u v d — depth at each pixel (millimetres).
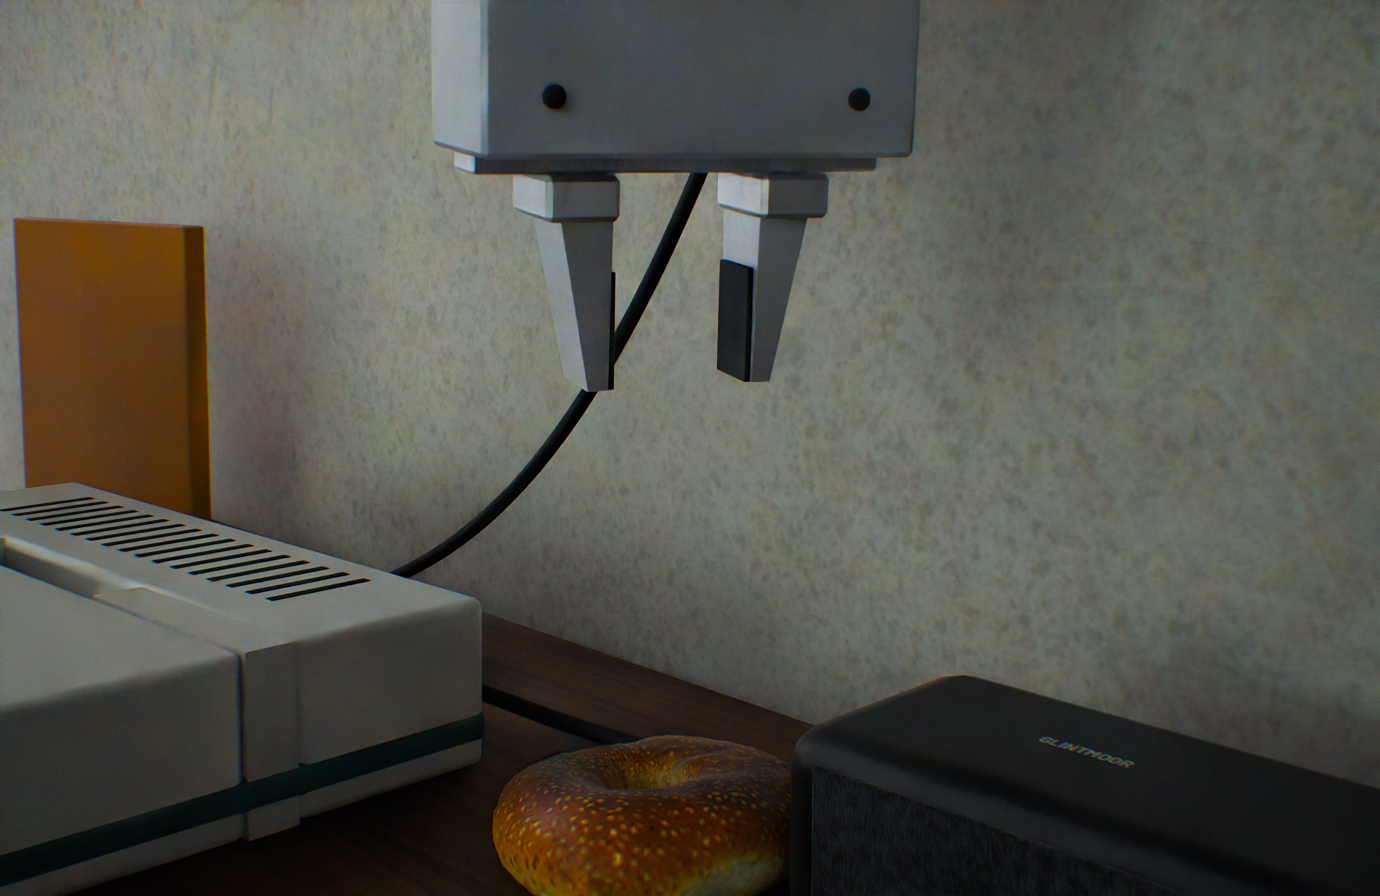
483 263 783
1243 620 516
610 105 420
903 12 445
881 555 621
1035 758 415
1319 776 402
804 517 648
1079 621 560
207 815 488
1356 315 480
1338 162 480
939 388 593
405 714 540
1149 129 523
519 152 414
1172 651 535
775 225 460
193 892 474
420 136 810
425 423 831
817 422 638
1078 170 543
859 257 614
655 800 468
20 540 629
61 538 632
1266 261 499
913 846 409
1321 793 392
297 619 528
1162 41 517
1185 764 410
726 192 475
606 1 414
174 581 572
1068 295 550
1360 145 475
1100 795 391
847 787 422
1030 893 385
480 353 791
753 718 634
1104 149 535
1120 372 539
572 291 443
